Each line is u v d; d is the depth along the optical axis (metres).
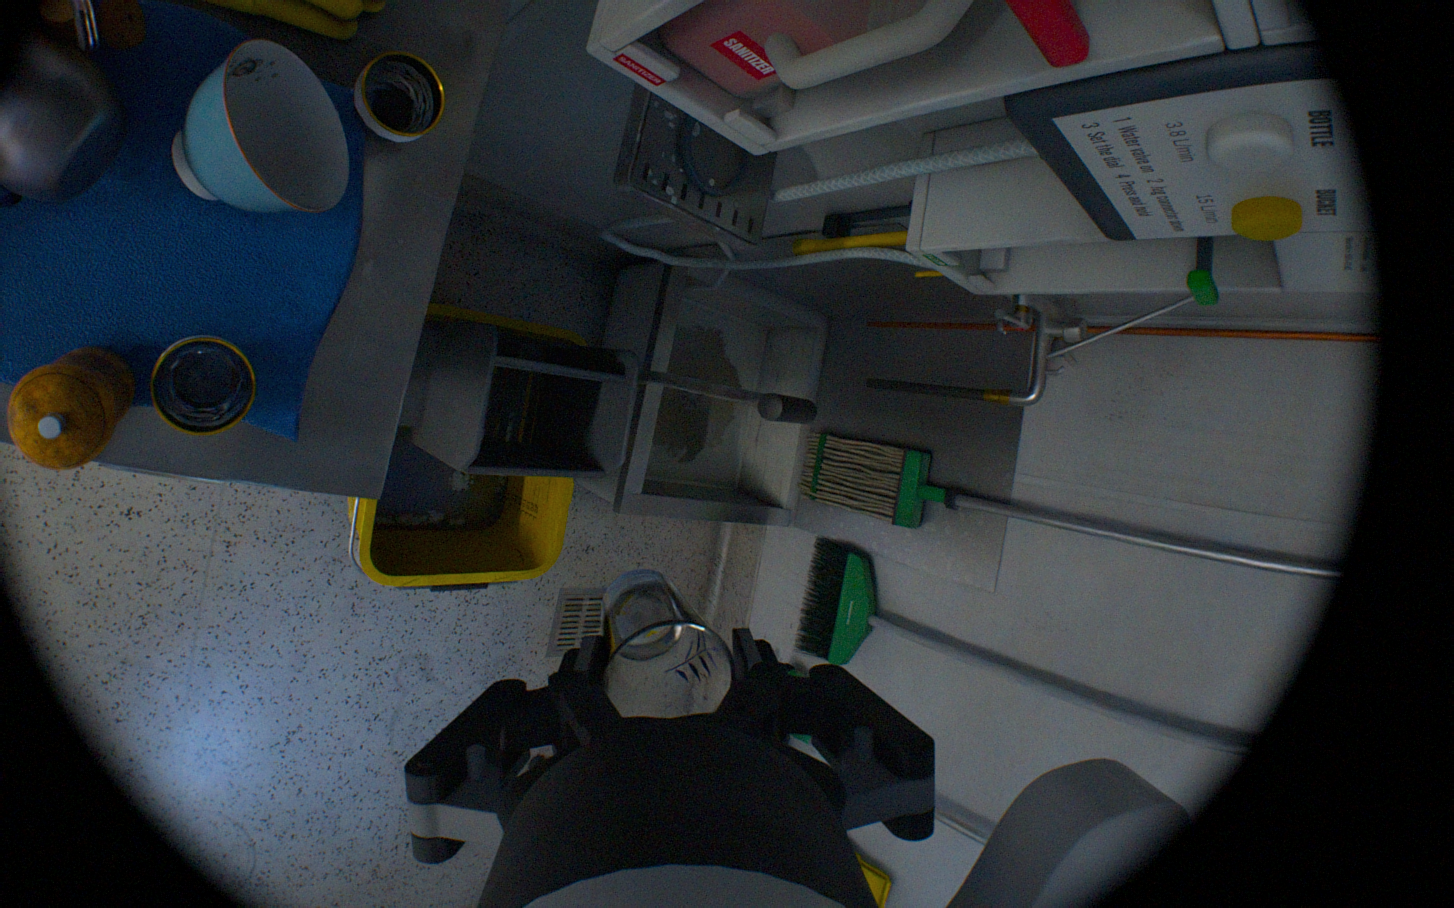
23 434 0.223
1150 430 1.126
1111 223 0.464
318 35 0.397
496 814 0.137
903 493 1.419
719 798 0.095
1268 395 0.980
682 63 0.449
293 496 1.168
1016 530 1.279
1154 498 1.091
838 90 0.449
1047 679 1.151
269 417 0.388
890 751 0.147
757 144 0.502
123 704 0.960
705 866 0.078
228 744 1.078
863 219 0.989
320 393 0.409
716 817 0.090
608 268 1.612
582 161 1.027
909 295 1.388
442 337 0.953
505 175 1.180
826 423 1.720
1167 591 1.034
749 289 1.586
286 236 0.391
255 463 0.384
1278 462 0.943
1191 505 1.039
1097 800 0.071
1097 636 1.105
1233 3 0.234
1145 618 1.050
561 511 1.139
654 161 0.634
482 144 1.043
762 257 1.339
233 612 1.096
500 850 0.104
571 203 1.268
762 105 0.485
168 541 1.029
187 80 0.349
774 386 1.830
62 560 0.913
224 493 1.090
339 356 0.416
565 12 0.624
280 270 0.390
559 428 1.087
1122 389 1.184
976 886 0.076
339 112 0.407
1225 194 0.373
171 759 1.006
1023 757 1.139
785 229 1.148
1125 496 1.132
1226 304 0.983
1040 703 1.147
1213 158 0.316
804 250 1.051
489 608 1.432
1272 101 0.271
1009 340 1.387
